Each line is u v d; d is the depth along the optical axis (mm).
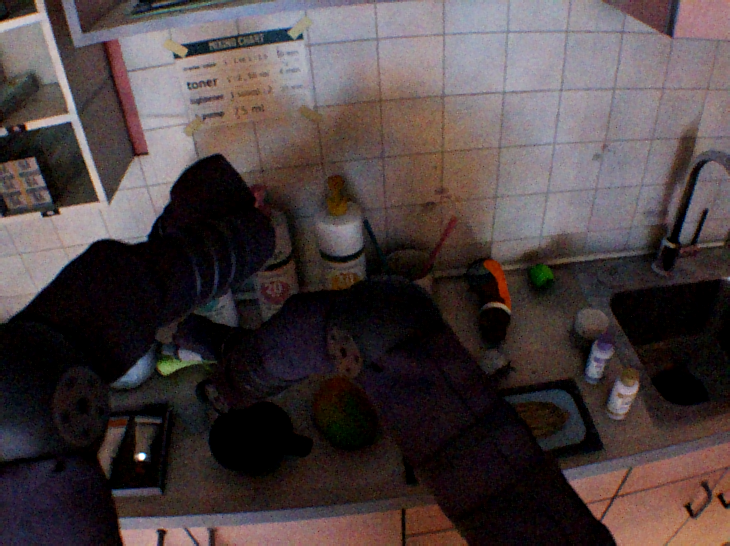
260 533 861
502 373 938
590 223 1121
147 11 645
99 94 771
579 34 858
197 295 429
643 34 862
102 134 779
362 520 860
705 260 1148
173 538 856
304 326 492
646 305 1122
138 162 926
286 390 953
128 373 939
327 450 855
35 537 234
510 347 999
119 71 826
